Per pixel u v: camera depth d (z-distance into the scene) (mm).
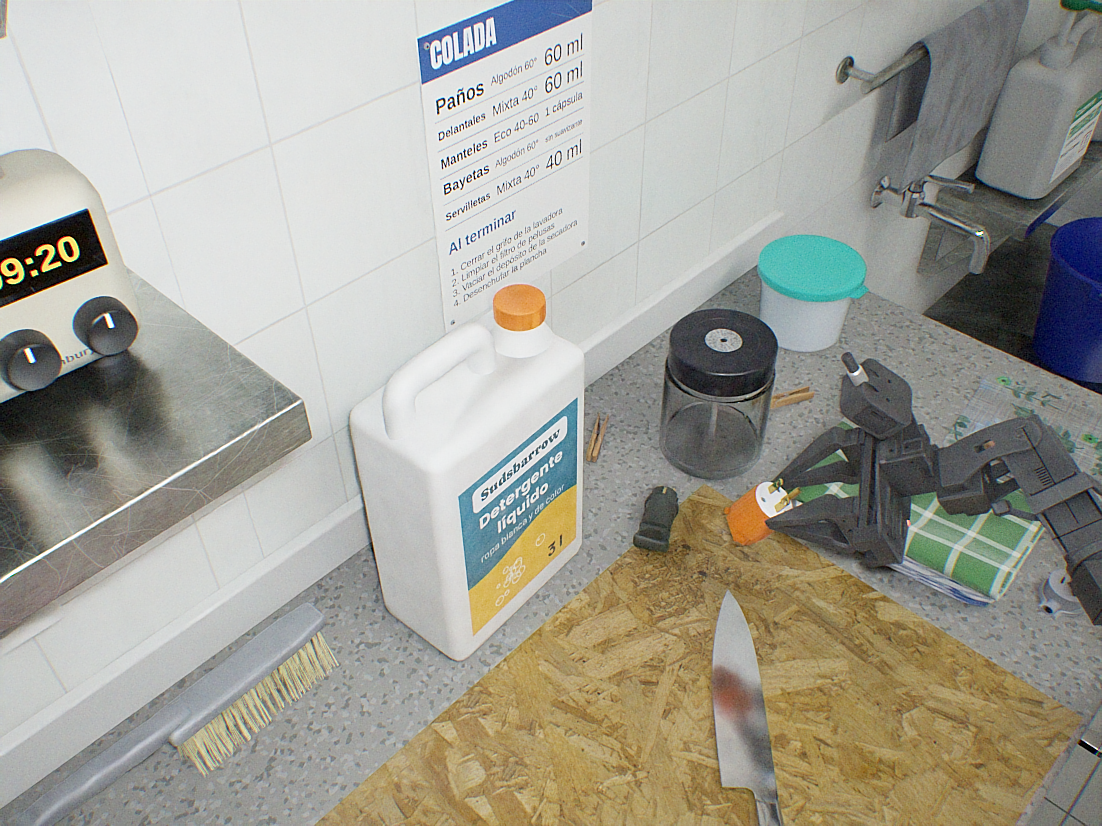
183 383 551
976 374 1253
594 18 966
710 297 1371
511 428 829
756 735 891
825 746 890
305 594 1018
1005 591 1012
